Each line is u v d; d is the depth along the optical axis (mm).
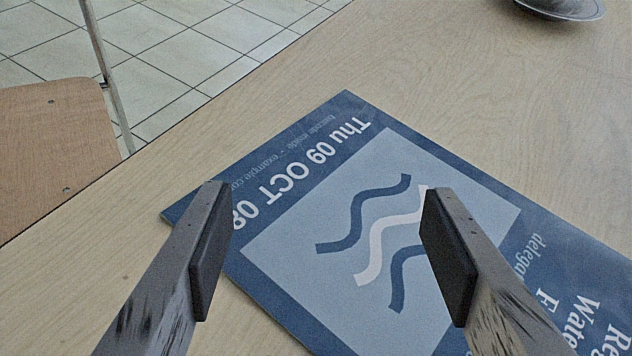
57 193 625
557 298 277
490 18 553
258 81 395
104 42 1646
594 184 361
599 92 465
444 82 436
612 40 558
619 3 651
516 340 61
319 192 310
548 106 432
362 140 355
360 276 268
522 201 332
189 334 76
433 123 388
